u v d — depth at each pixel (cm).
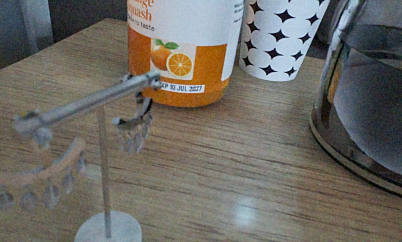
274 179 16.5
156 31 18.3
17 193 13.6
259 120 21.6
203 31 18.2
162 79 19.7
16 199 13.3
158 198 14.4
